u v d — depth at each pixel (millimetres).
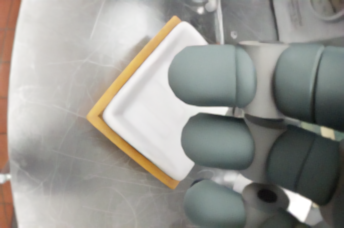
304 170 80
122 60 235
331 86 58
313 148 80
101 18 224
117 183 228
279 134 92
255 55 77
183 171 208
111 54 229
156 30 255
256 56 77
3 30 865
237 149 98
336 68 57
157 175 209
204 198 106
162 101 228
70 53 209
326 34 283
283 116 79
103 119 190
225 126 101
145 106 219
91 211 213
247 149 98
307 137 84
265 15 348
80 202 208
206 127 102
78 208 207
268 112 80
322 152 77
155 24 255
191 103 90
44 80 196
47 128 197
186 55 85
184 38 223
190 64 83
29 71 189
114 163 227
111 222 222
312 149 80
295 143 85
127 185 233
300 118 73
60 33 203
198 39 222
